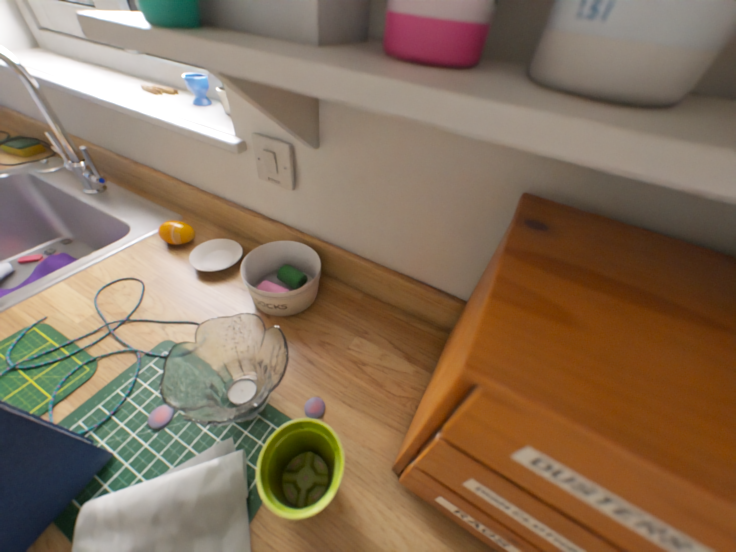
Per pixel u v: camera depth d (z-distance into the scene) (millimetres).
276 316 548
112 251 626
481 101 156
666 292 223
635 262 248
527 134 155
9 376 423
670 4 144
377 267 555
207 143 553
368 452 398
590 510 184
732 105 220
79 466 326
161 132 648
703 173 132
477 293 346
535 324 187
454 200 415
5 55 569
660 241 278
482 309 194
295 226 620
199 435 391
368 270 563
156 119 583
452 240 456
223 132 556
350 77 181
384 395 457
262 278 612
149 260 623
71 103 759
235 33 254
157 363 458
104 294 547
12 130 1017
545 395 152
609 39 161
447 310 525
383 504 358
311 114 418
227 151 582
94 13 264
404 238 499
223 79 286
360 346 517
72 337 479
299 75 197
